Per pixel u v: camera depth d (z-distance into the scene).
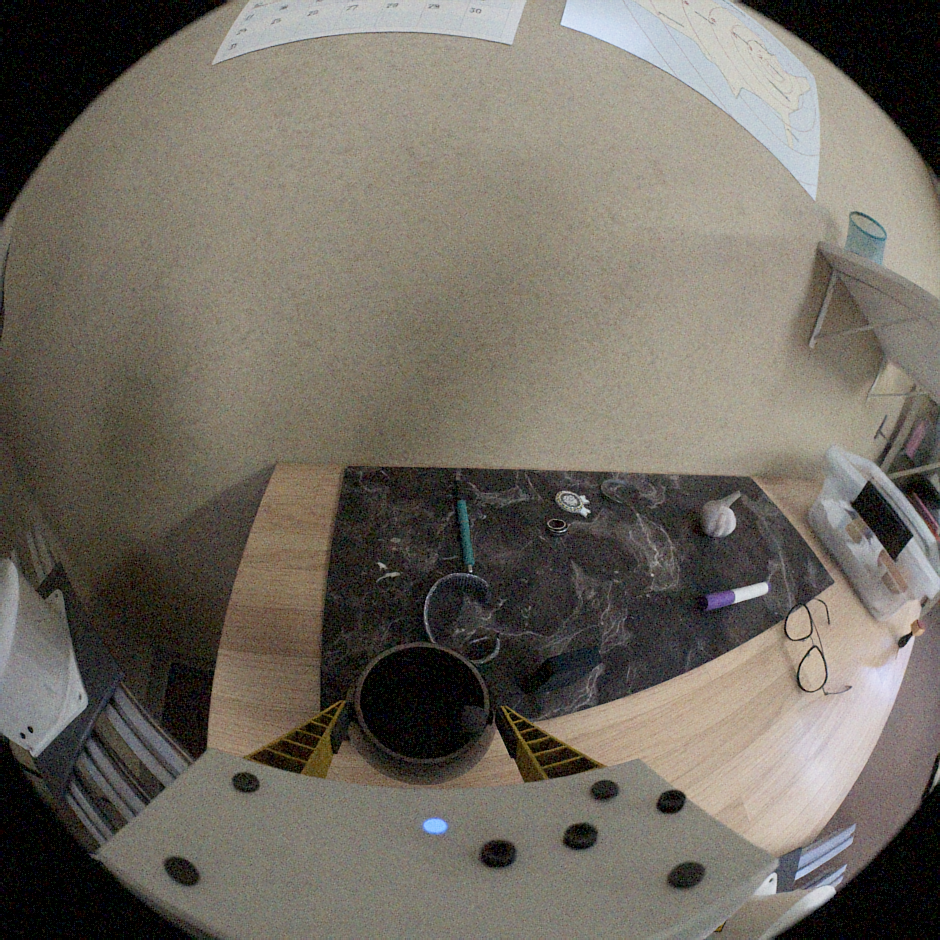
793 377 0.434
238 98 0.092
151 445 0.303
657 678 0.233
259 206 0.188
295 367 0.304
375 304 0.284
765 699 0.210
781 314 0.346
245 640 0.201
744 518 0.447
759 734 0.180
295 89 0.111
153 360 0.242
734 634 0.273
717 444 0.505
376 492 0.356
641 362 0.377
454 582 0.279
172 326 0.229
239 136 0.128
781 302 0.332
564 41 0.105
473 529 0.340
